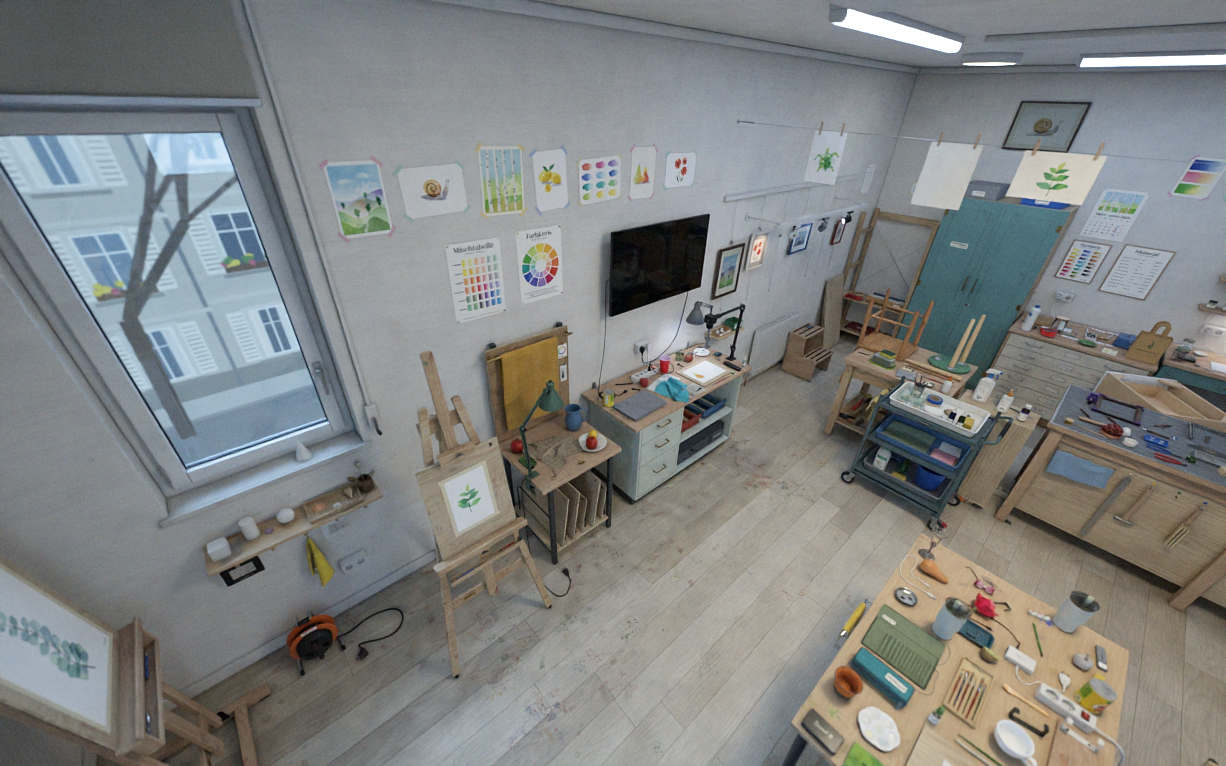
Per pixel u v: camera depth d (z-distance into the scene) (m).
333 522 2.403
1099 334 4.337
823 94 3.866
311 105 1.703
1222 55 2.876
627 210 2.941
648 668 2.496
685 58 2.758
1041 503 3.262
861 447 3.544
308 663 2.470
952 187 2.512
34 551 1.694
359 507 2.312
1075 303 4.528
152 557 1.956
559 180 2.521
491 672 2.457
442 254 2.258
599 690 2.396
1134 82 3.824
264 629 2.439
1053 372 4.276
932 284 4.953
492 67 2.064
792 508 3.511
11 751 1.700
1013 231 4.323
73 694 1.435
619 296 3.063
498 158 2.247
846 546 3.222
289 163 1.729
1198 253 3.868
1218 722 2.347
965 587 2.137
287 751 2.140
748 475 3.809
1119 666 1.850
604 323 3.223
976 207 4.470
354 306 2.086
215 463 2.073
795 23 2.422
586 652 2.559
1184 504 2.728
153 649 1.848
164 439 1.912
